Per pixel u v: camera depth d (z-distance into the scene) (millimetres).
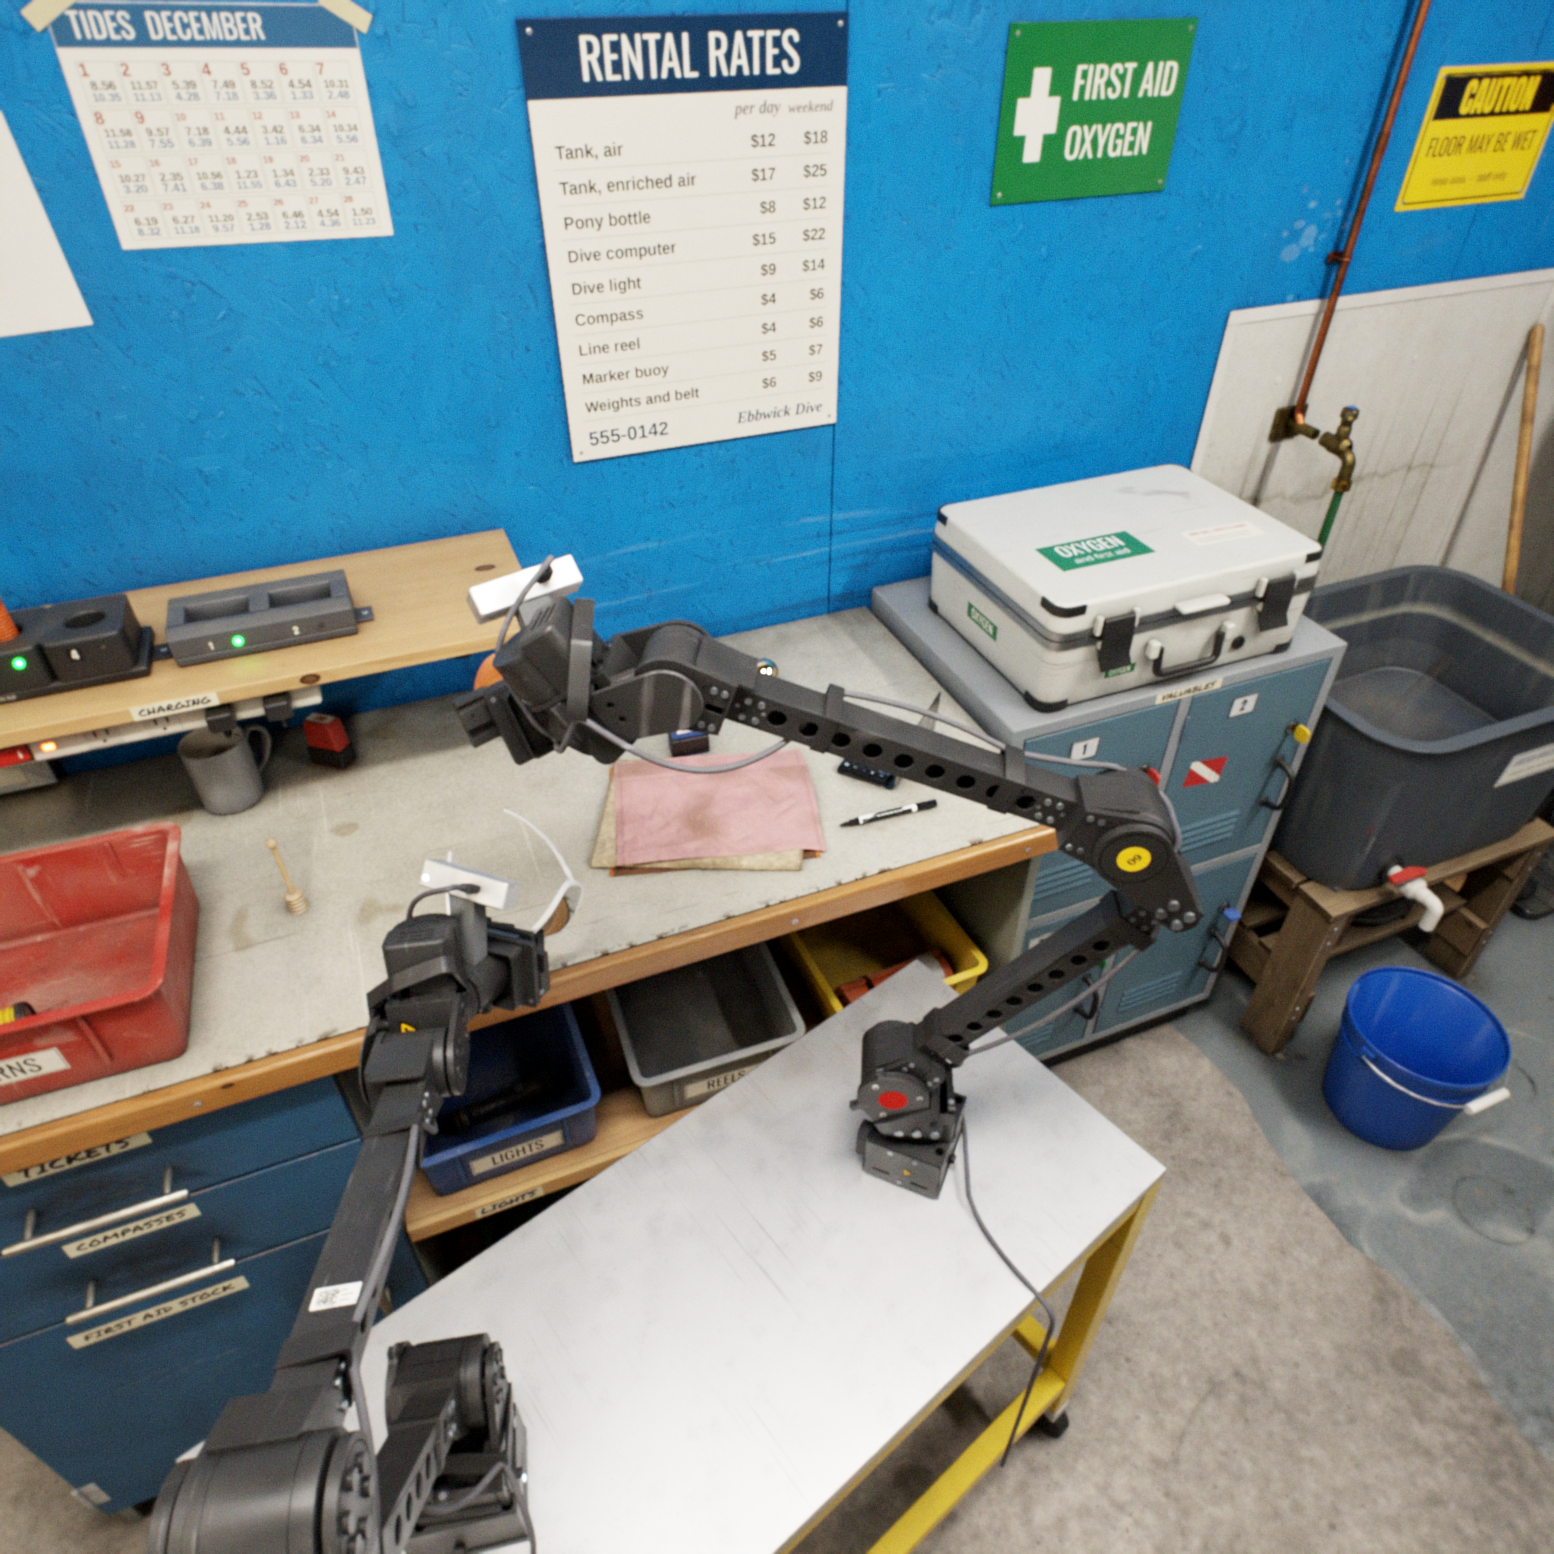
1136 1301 1789
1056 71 1397
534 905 1245
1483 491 2277
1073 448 1780
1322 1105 2086
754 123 1289
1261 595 1502
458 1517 858
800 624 1752
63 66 1024
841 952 1736
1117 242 1584
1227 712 1628
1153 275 1643
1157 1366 1708
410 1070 820
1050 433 1743
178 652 1175
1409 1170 1977
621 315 1360
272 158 1129
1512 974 2350
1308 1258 1848
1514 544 2165
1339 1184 1954
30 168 1060
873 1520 1541
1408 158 1700
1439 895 2266
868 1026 1335
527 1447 963
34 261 1102
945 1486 1397
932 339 1559
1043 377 1674
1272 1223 1898
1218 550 1512
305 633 1219
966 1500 1561
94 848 1164
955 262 1503
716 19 1209
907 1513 1373
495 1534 887
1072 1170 1181
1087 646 1438
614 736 800
